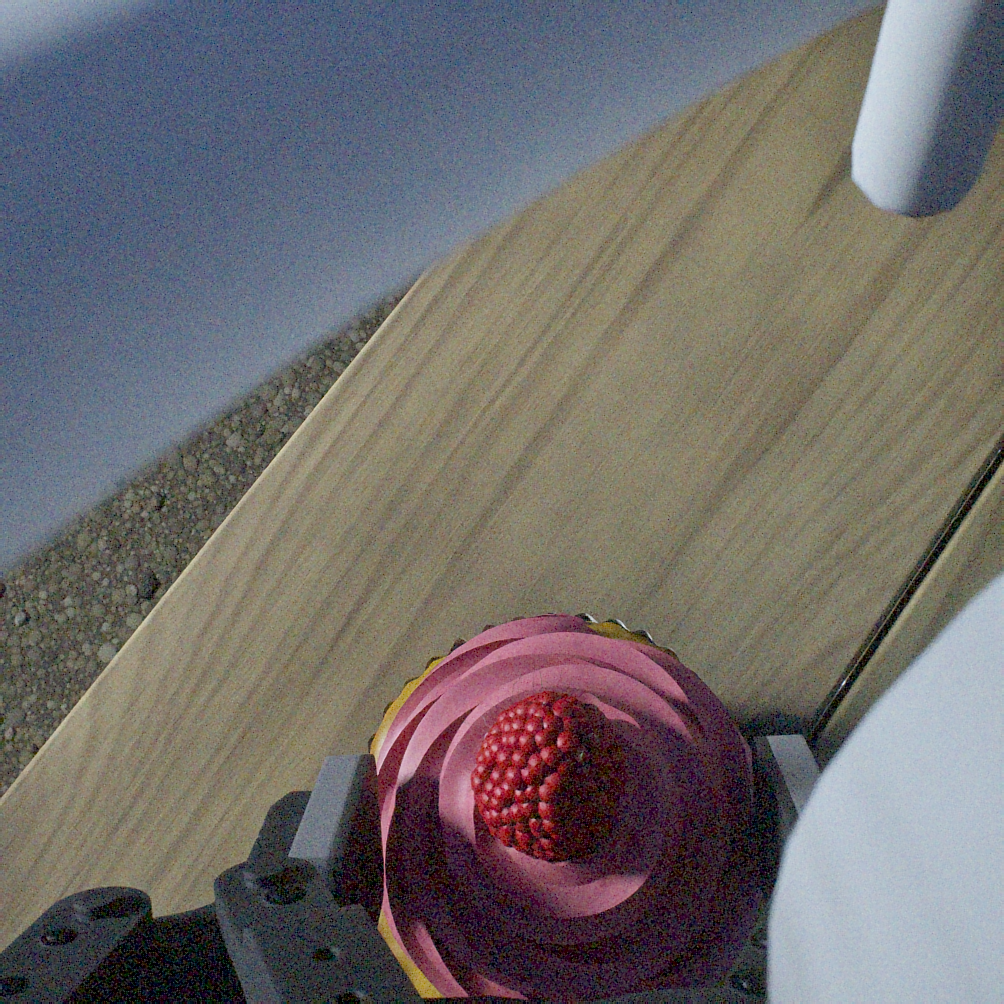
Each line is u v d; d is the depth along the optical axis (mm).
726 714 221
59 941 163
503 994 216
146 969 166
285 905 168
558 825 187
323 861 182
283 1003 138
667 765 202
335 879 183
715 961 214
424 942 221
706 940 212
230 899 170
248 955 153
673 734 208
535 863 196
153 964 167
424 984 226
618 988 205
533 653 225
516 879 197
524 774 185
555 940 198
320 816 194
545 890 196
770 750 206
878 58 64
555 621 237
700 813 204
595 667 213
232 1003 170
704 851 206
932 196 68
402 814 220
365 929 151
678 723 208
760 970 137
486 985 216
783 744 208
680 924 203
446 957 217
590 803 188
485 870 200
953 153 65
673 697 219
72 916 169
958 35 58
